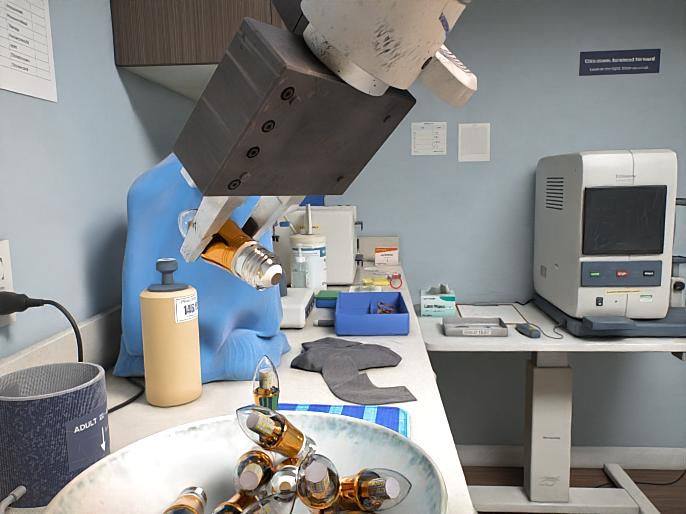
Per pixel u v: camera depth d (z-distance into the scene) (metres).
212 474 0.541
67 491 0.449
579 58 2.159
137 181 0.893
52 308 0.865
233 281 0.916
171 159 0.933
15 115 0.783
